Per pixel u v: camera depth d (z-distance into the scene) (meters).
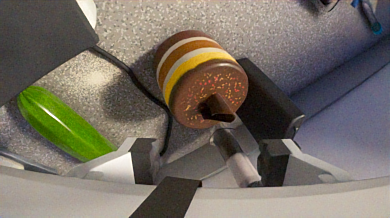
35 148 0.258
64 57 0.118
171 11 0.206
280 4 0.241
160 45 0.228
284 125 0.212
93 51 0.205
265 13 0.244
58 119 0.198
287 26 0.270
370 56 0.373
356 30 0.329
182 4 0.204
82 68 0.212
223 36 0.249
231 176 0.353
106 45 0.206
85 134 0.227
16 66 0.107
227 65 0.183
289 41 0.292
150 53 0.232
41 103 0.185
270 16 0.250
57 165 0.296
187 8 0.209
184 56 0.193
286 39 0.287
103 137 0.263
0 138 0.223
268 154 0.083
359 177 0.271
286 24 0.267
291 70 0.340
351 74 0.368
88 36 0.115
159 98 0.282
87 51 0.202
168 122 0.320
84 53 0.202
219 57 0.185
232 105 0.224
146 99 0.275
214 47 0.200
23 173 0.052
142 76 0.249
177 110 0.200
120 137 0.305
